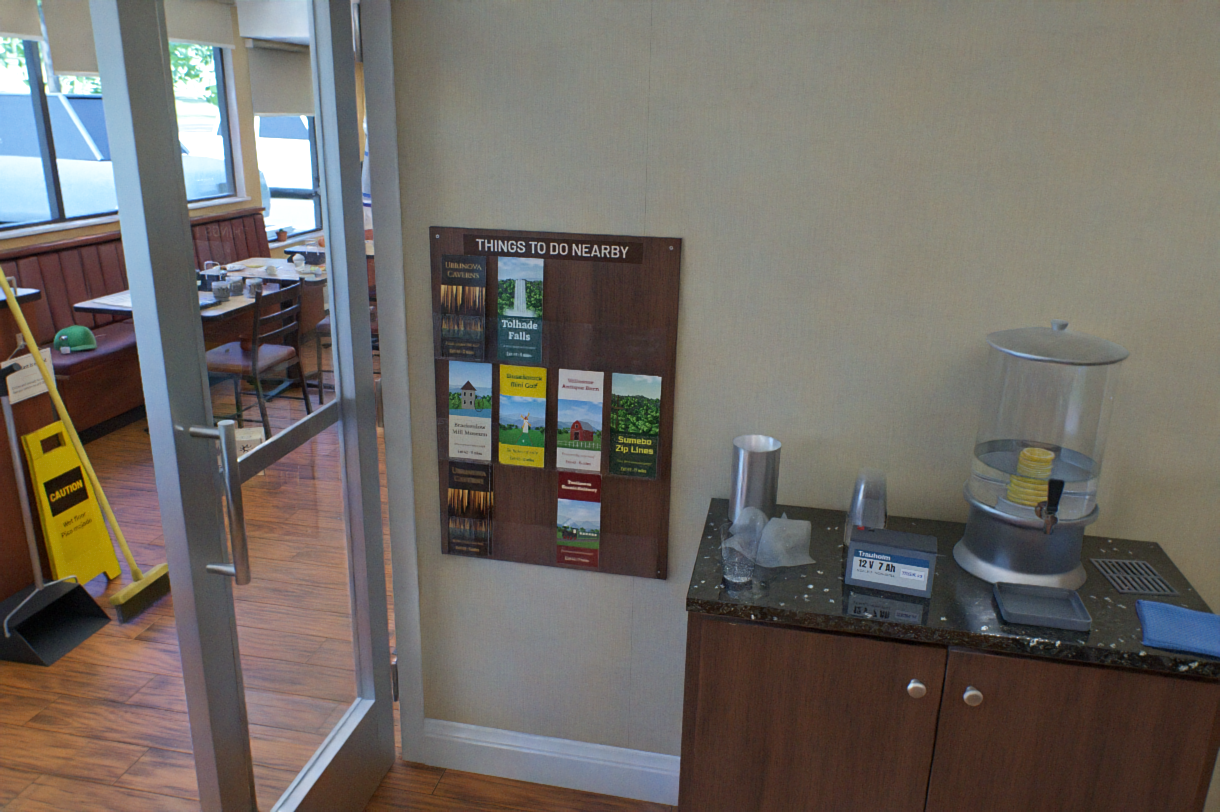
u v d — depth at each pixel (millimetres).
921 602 1665
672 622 2232
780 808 1793
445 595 2343
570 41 1885
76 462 3271
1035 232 1812
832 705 1704
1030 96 1744
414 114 1995
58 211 5083
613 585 2236
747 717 1748
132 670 2885
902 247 1871
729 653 1716
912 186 1833
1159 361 1835
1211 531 1911
